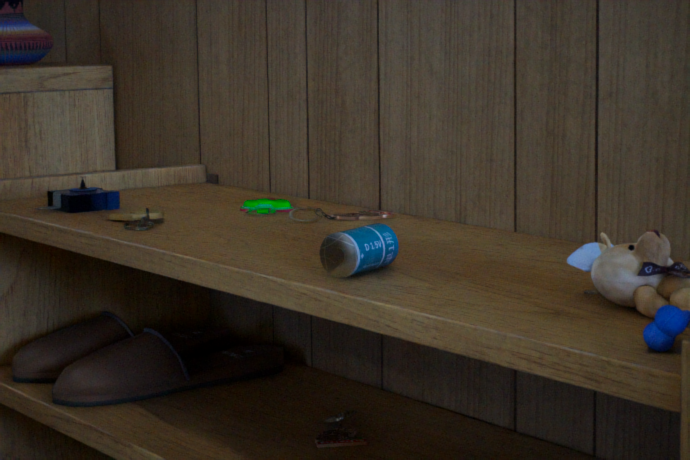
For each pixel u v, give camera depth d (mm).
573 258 1077
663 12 1250
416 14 1508
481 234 1398
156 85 1942
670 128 1255
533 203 1395
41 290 1752
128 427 1469
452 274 1193
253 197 1697
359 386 1615
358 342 1636
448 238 1377
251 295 1222
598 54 1314
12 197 1721
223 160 1826
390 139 1559
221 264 1257
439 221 1486
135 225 1490
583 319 1015
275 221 1503
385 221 1492
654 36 1260
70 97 1997
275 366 1672
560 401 1390
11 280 1730
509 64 1405
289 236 1403
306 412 1514
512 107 1407
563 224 1366
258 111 1755
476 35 1438
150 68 1950
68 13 2124
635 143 1287
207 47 1833
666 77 1253
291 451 1382
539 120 1379
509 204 1422
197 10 1844
